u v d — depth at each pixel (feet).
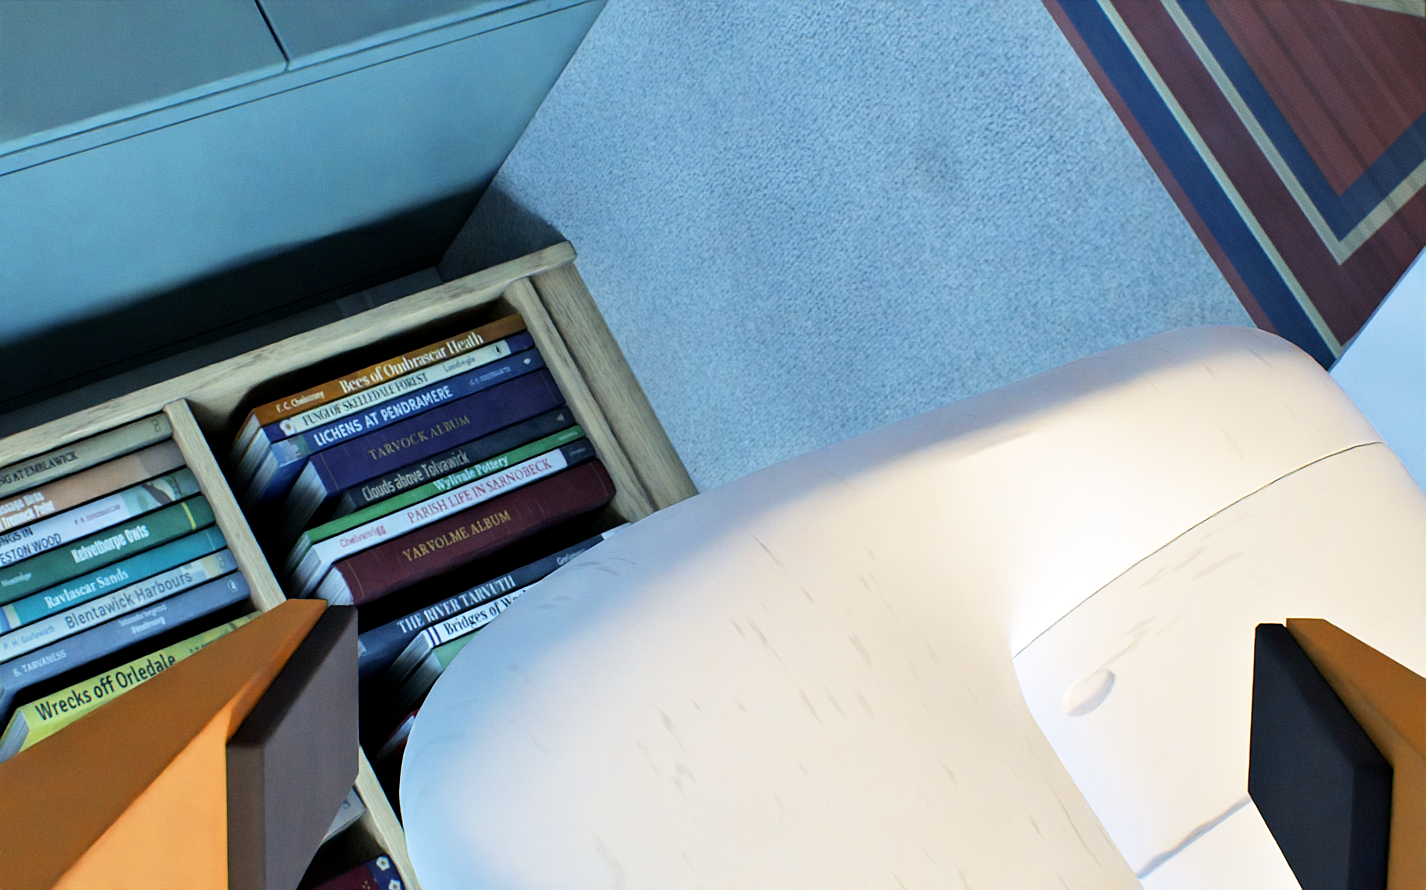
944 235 7.422
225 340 9.552
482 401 8.794
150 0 7.531
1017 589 1.435
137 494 8.206
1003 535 1.411
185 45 7.518
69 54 7.369
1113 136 6.735
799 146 7.836
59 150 7.376
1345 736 0.486
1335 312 6.299
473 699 1.304
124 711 0.466
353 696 0.570
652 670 1.266
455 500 8.596
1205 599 1.466
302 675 0.516
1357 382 2.699
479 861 1.293
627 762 1.254
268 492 8.647
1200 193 6.532
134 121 7.448
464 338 8.851
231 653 0.516
